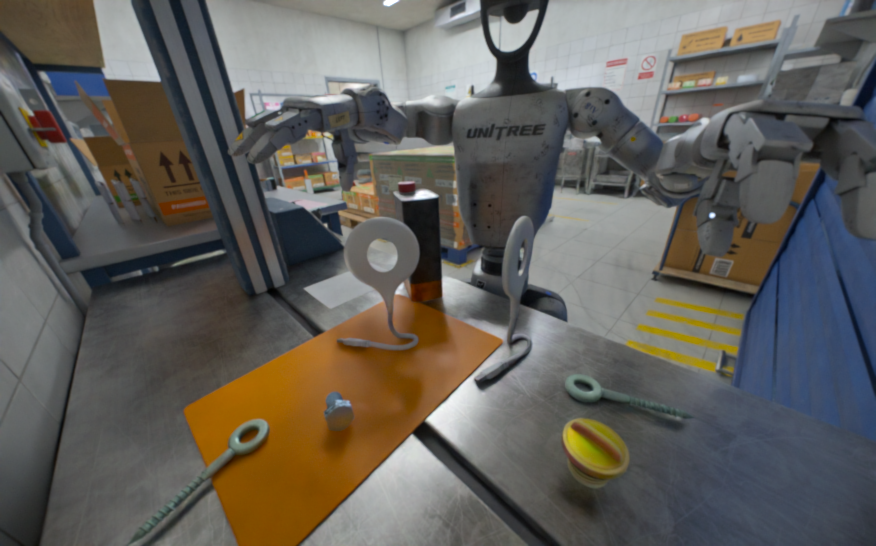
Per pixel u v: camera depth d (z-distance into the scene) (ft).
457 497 0.866
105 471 0.997
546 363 1.328
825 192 4.162
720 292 6.465
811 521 0.769
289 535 0.800
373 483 0.914
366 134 1.680
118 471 0.995
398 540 0.783
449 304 1.822
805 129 0.730
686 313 5.855
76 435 1.131
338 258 2.615
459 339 1.502
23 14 3.032
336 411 1.038
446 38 20.570
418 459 0.973
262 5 16.765
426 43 21.861
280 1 16.676
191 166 3.070
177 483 0.948
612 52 14.481
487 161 1.816
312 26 18.713
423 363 1.362
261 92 17.878
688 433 0.999
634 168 1.686
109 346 1.634
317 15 18.728
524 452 0.973
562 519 0.803
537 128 1.679
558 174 18.302
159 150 2.870
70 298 2.183
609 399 1.138
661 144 1.605
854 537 0.735
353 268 1.290
